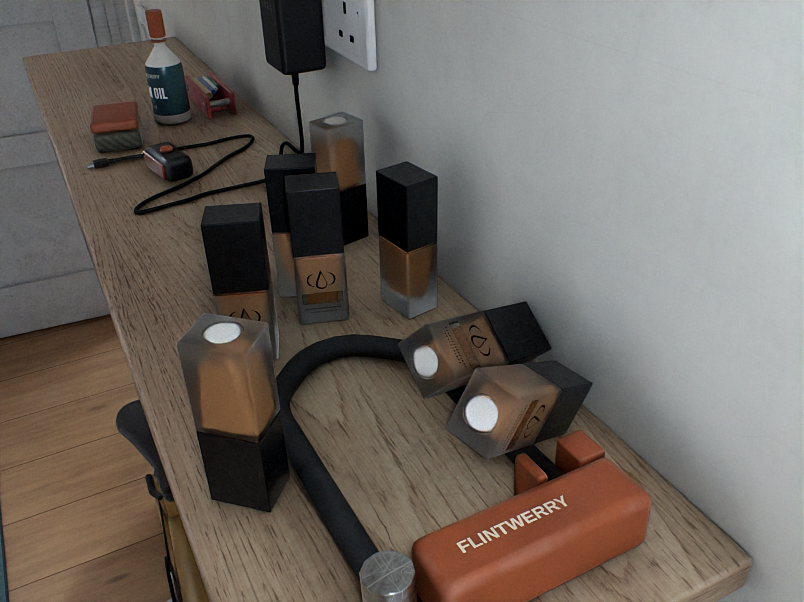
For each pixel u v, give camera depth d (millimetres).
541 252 459
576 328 447
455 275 571
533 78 420
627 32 347
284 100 830
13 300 2633
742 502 362
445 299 563
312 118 764
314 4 630
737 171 313
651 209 364
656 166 353
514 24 422
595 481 359
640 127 356
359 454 428
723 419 358
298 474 397
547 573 336
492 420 350
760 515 354
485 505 395
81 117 927
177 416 459
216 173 772
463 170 517
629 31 346
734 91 304
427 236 514
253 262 461
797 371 313
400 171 504
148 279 597
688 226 345
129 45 1219
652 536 376
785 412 324
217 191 729
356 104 653
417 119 558
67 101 981
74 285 2690
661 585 352
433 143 546
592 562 349
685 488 397
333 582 357
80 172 782
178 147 825
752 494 355
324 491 376
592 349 438
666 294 370
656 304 379
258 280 468
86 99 987
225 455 378
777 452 334
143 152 773
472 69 473
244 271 464
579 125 395
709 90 315
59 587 1813
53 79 1067
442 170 544
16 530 1962
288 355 508
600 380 439
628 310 400
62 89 1026
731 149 313
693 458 385
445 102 514
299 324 539
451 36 485
